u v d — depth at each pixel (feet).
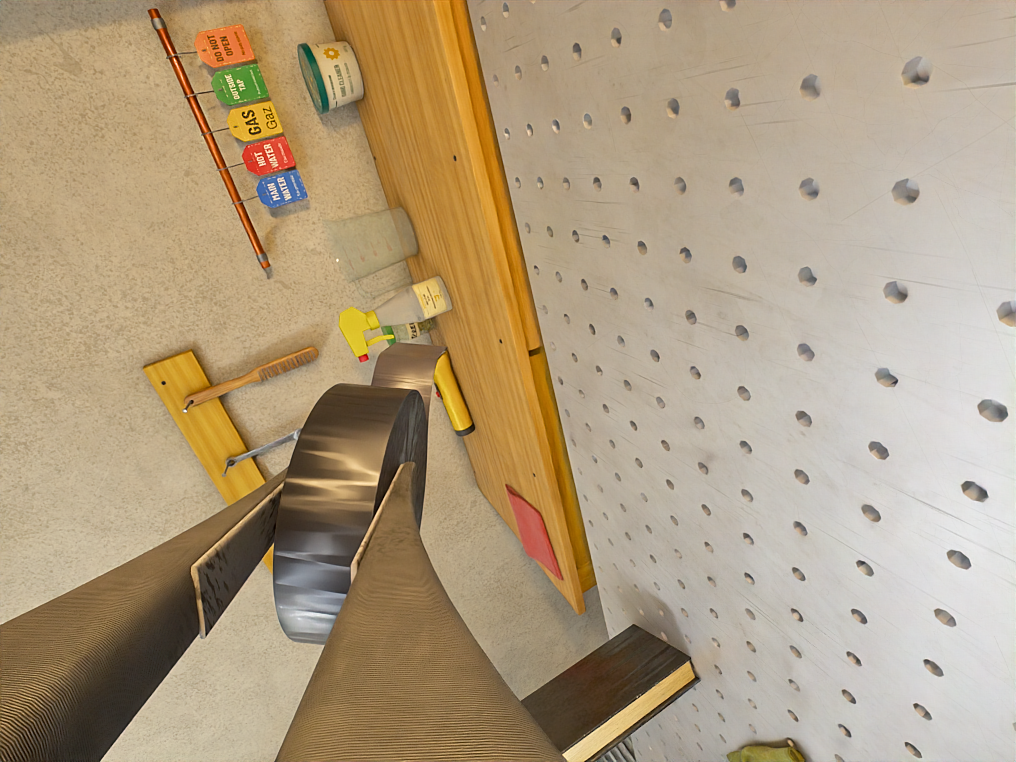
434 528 4.747
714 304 1.277
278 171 3.237
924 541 1.021
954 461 0.907
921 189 0.788
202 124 2.836
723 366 1.336
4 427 3.033
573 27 1.323
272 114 2.986
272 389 3.672
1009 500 0.851
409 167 2.840
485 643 5.592
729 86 1.005
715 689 2.136
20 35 2.524
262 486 0.463
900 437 0.981
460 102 2.009
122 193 2.922
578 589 3.356
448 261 2.893
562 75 1.438
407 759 0.185
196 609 0.332
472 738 0.194
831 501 1.194
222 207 3.166
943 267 0.804
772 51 0.904
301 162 3.278
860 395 1.021
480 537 5.039
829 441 1.132
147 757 4.201
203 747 4.414
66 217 2.844
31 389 3.032
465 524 4.898
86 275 2.972
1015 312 0.776
